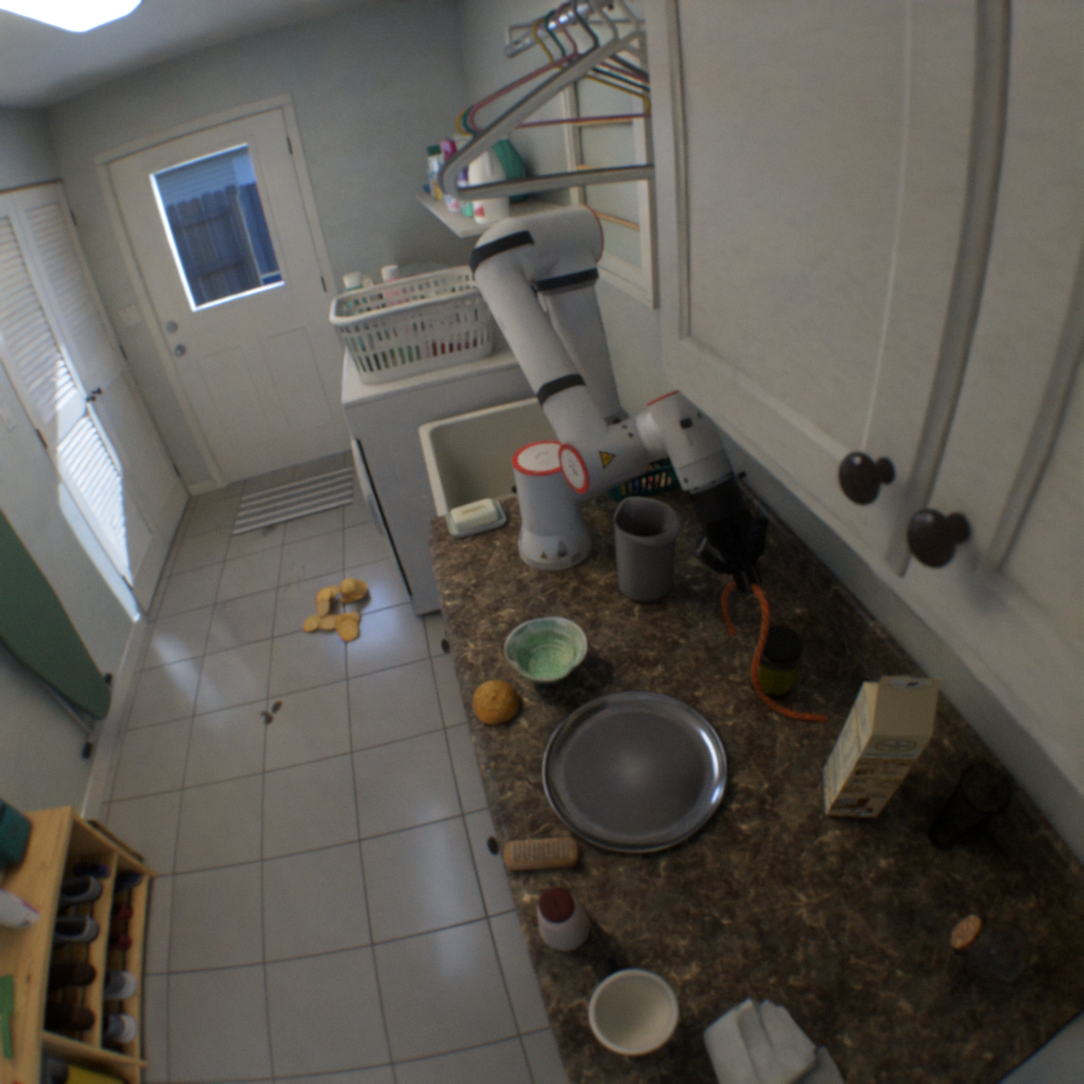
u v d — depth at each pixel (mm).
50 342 2038
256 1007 1170
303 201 2670
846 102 256
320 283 2946
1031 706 235
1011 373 214
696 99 388
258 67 2211
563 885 660
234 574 2696
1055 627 220
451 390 1840
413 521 2073
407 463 1938
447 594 1115
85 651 1803
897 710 554
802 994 509
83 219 2305
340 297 1892
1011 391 216
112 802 1689
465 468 1909
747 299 421
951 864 588
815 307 347
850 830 659
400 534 2089
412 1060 1080
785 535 1001
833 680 855
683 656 937
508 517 1291
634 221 1263
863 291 301
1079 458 195
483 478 1946
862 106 247
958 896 553
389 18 2260
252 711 2017
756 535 854
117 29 1387
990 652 260
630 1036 496
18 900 904
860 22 220
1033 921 496
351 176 2674
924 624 716
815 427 381
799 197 325
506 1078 1040
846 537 401
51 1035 756
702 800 731
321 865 1528
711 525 830
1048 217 170
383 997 1213
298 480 3335
